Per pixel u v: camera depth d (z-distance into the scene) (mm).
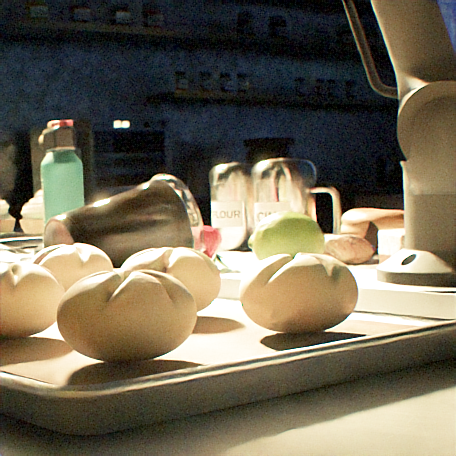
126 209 871
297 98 4463
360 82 4962
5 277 512
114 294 423
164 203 881
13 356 484
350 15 695
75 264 654
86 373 431
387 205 2499
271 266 492
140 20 3968
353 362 403
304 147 4769
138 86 4211
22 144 3929
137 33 3958
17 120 3909
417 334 414
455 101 614
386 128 5093
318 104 4637
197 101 4294
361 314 579
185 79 4181
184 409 358
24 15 3889
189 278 566
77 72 4042
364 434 325
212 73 4425
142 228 868
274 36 4475
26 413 358
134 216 869
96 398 329
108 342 423
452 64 647
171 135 4324
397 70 669
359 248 975
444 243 651
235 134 4523
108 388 329
